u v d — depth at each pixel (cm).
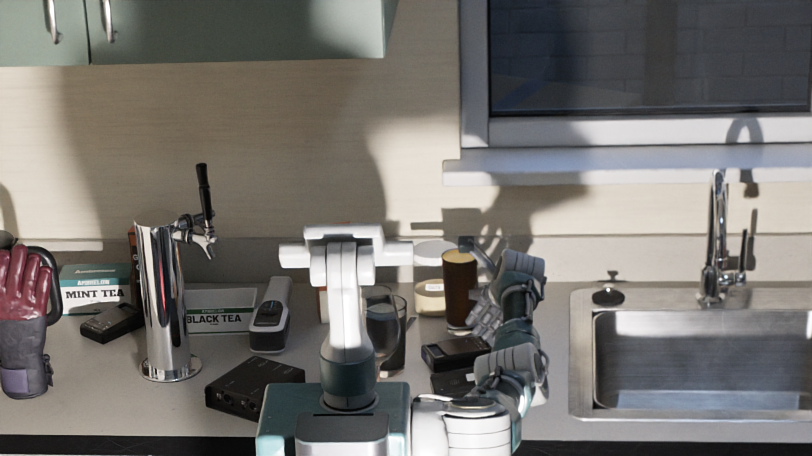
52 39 341.9
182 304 359.3
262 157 385.5
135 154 389.6
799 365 370.2
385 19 339.4
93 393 361.3
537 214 381.5
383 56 337.8
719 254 346.6
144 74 381.6
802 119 370.0
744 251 367.2
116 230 397.9
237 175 388.1
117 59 345.8
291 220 390.6
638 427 334.5
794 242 373.7
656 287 379.7
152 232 350.9
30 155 393.5
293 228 391.3
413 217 386.1
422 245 375.9
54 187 395.8
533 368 306.5
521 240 382.6
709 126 373.6
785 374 371.4
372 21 335.1
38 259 351.8
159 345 361.3
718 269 368.9
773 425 331.4
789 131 371.5
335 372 273.2
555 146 380.5
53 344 380.0
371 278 267.1
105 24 343.2
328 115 379.3
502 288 331.2
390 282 391.4
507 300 329.1
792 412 334.0
